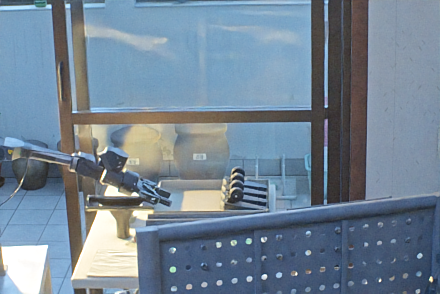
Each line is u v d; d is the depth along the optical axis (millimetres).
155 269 2043
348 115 3901
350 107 3891
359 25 3770
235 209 3602
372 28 3779
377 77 3838
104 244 3425
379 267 2173
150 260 2034
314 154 3978
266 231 2085
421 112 3874
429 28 3769
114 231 3525
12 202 5484
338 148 4001
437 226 2162
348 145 3940
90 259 3317
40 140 5758
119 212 3435
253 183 3827
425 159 3933
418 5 3743
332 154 4010
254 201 3672
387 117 3886
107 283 3184
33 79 5645
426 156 3929
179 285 2079
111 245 3416
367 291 2185
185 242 2052
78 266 3269
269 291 2130
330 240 2125
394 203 2123
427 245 2184
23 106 5698
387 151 3930
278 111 3930
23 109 5704
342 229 2117
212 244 2067
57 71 3917
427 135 3902
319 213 2090
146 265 2035
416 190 3976
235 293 2113
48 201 5486
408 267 2190
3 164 5814
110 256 3325
